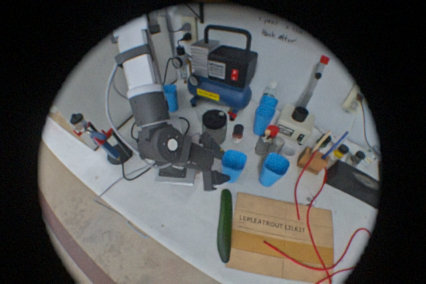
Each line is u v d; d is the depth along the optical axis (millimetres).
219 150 412
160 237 401
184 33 560
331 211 419
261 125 520
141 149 260
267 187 468
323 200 442
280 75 538
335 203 435
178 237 400
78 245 1165
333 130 586
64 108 382
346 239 379
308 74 481
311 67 457
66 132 620
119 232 1233
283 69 515
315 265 350
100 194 465
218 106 665
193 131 591
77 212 1316
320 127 599
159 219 425
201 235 402
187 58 557
